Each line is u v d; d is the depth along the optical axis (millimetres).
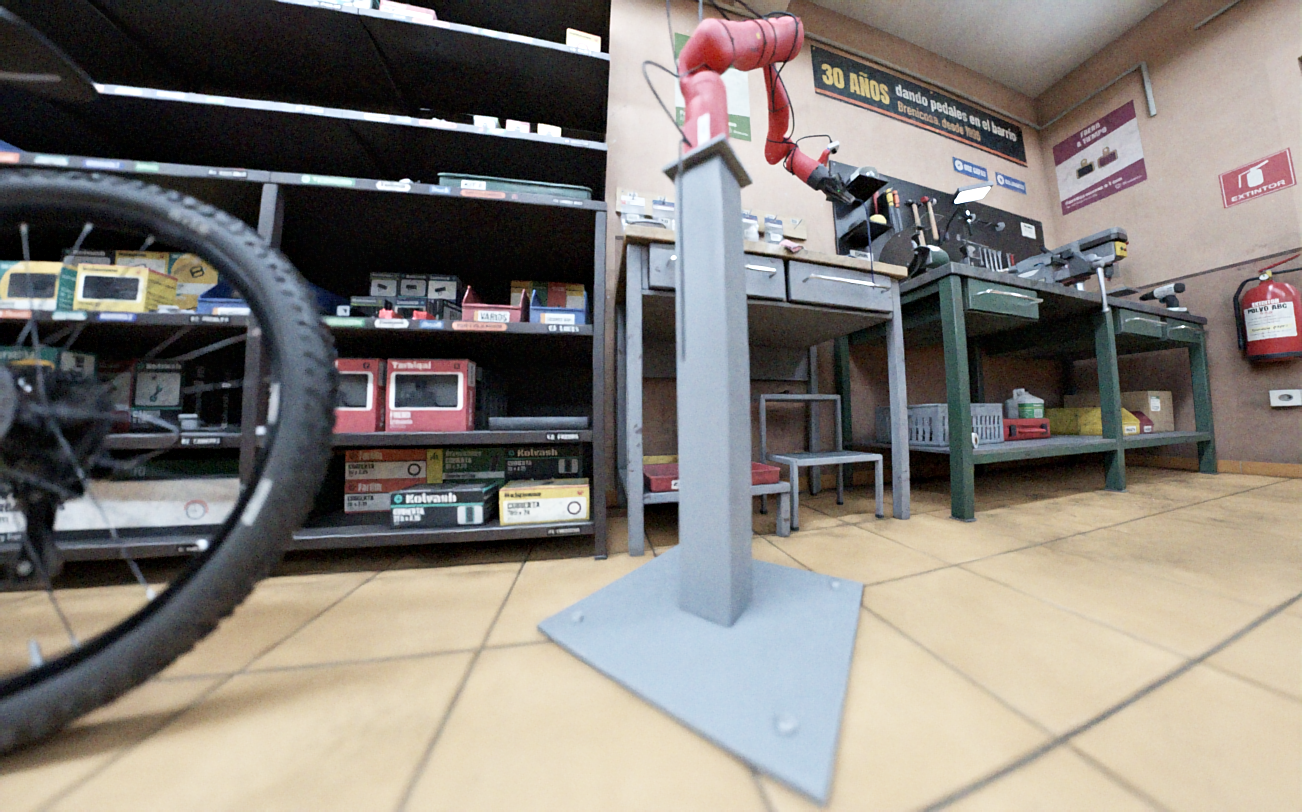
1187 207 1629
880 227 1565
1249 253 1444
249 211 751
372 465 860
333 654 435
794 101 1684
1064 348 1622
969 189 1472
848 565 739
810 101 1712
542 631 504
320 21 883
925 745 307
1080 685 360
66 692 261
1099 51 1919
